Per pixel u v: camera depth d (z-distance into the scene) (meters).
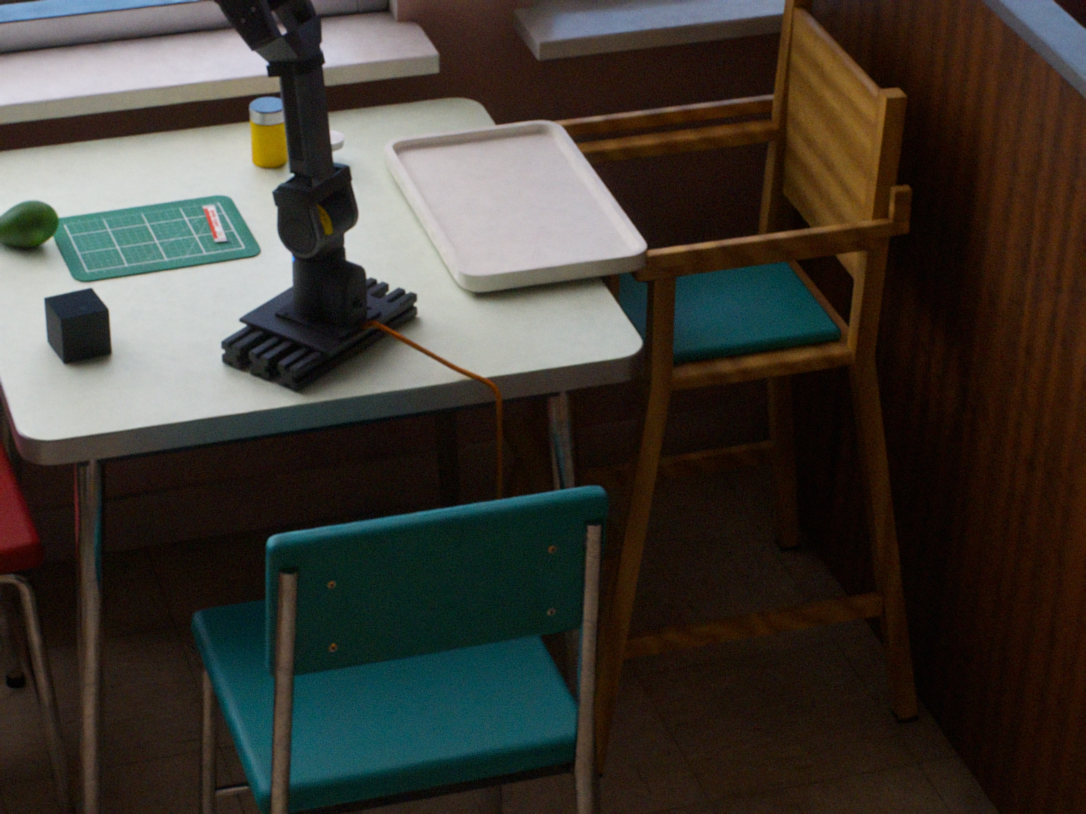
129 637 4.547
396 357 3.768
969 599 4.218
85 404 3.663
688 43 4.482
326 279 3.721
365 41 4.402
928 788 4.272
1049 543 3.944
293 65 3.600
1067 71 3.697
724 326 4.161
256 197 4.121
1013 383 3.981
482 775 3.553
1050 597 3.965
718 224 4.790
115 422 3.630
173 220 4.056
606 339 3.812
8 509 3.958
